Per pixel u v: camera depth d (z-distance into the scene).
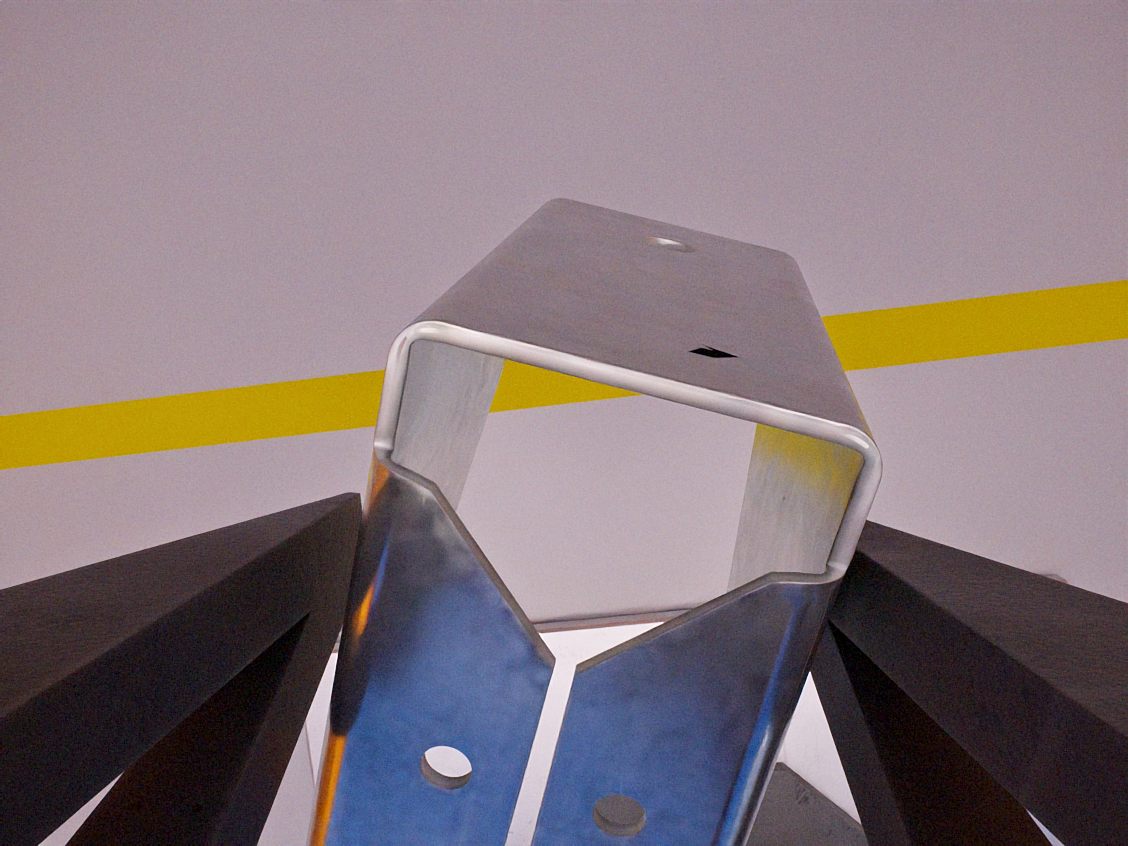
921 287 0.420
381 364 0.439
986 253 0.417
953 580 0.082
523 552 0.442
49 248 0.446
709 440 0.432
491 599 0.089
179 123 0.437
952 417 0.424
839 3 0.412
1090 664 0.063
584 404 0.434
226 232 0.439
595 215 0.149
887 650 0.086
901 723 0.091
